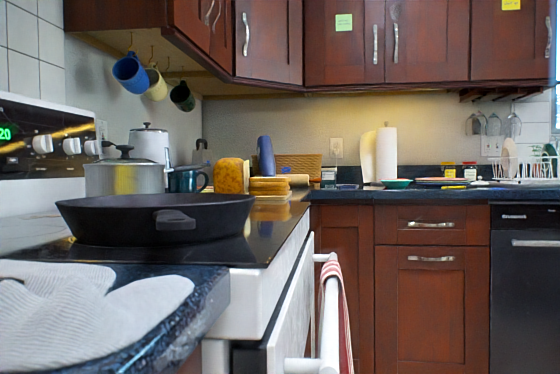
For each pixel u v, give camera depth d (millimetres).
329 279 842
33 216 866
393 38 2063
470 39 2036
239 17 1881
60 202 592
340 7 2096
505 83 2011
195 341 311
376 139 2266
